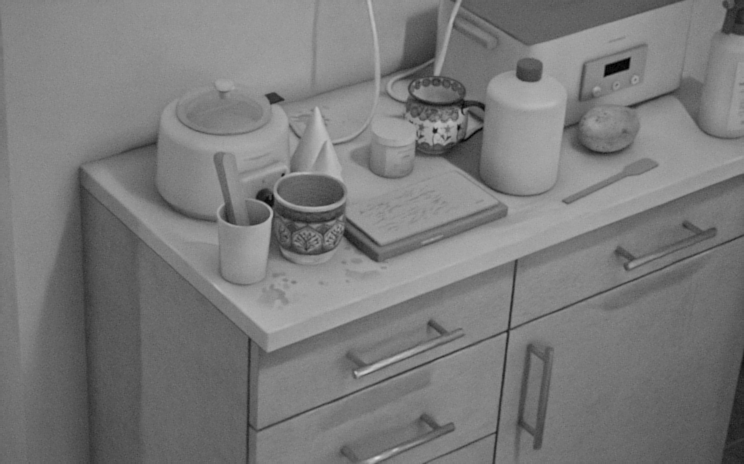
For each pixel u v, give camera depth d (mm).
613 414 2690
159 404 2446
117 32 2380
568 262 2457
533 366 2517
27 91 2337
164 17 2414
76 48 2353
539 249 2374
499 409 2521
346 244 2309
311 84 2626
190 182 2315
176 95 2487
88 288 2531
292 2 2535
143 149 2484
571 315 2516
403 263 2279
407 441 2365
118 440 2596
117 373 2532
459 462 2517
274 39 2546
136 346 2454
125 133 2465
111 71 2403
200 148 2289
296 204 2301
